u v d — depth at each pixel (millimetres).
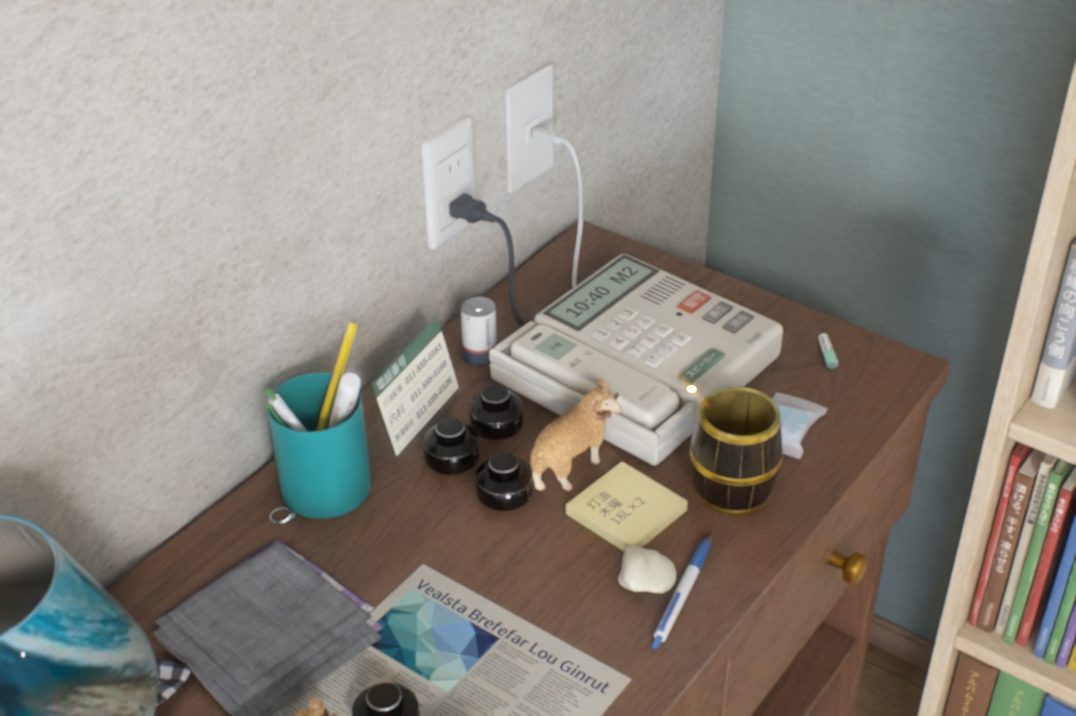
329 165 1266
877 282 1844
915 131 1698
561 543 1249
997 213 1689
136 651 949
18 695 861
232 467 1310
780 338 1418
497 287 1543
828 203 1826
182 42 1076
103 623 919
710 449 1236
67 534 1167
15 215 1008
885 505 1465
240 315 1242
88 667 896
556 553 1240
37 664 865
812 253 1882
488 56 1402
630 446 1323
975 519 1545
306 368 1346
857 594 1644
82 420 1134
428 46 1319
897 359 1441
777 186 1860
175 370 1201
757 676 1309
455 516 1276
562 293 1533
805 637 1398
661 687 1128
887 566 2094
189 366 1213
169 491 1251
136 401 1176
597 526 1251
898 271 1816
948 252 1757
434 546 1248
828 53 1714
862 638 1677
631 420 1322
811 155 1804
